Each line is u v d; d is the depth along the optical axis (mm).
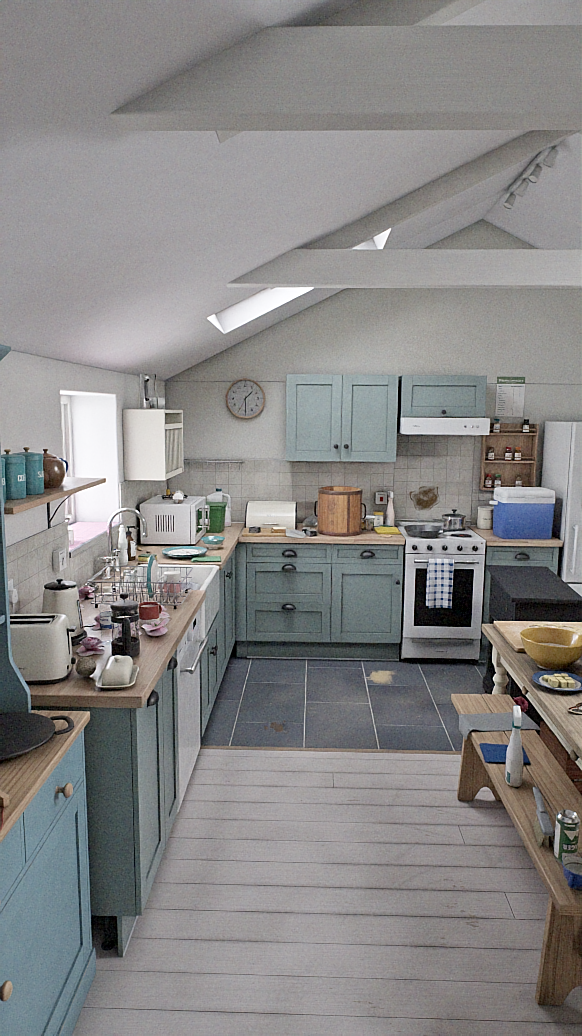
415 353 5290
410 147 2587
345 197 2822
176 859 2821
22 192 1540
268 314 4701
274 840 2952
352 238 3319
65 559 3145
